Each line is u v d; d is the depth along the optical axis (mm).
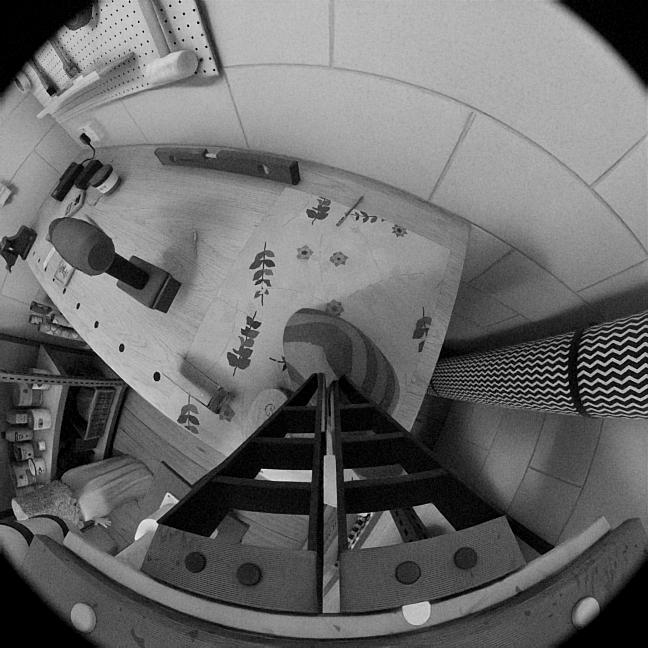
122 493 798
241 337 369
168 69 194
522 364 445
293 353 210
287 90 287
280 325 372
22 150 279
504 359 527
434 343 365
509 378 484
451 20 102
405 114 268
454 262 396
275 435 70
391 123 294
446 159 313
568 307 437
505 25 75
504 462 607
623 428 238
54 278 400
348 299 380
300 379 183
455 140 270
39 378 540
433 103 229
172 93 313
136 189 463
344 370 98
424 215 419
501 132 214
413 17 116
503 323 707
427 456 51
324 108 309
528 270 432
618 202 159
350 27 154
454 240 407
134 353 365
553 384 337
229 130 417
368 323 371
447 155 304
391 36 153
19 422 516
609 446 258
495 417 782
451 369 822
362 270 391
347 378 90
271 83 277
